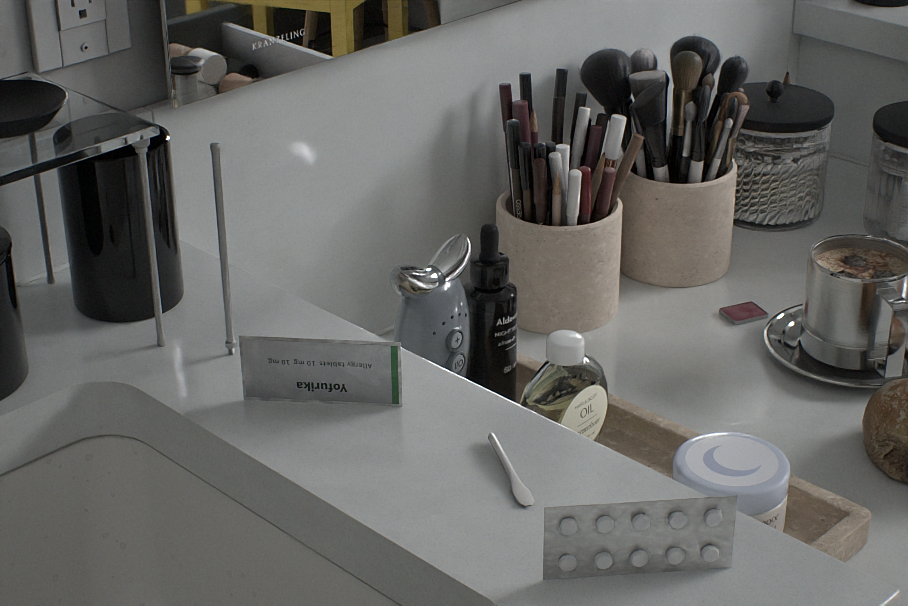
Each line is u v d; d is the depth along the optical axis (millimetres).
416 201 1248
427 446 832
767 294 1322
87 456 917
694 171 1295
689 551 730
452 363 1042
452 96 1239
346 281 1220
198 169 1080
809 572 733
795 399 1171
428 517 775
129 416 903
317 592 826
